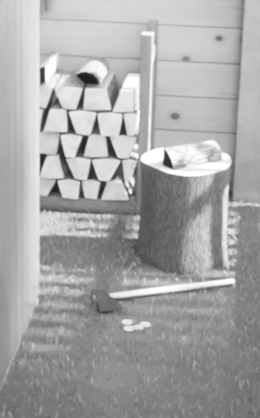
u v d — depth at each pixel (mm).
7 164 3944
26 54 4159
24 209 4308
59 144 5675
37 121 4472
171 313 4629
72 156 5572
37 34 4357
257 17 5557
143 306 4696
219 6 5697
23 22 4065
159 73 5840
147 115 5493
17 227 4193
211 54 5781
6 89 3850
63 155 5690
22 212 4274
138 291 4788
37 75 4410
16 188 4128
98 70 5561
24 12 4073
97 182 5624
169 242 5015
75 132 5573
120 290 4858
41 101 5515
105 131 5513
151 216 5063
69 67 5876
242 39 5741
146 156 5111
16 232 4179
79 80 5604
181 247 4997
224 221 5090
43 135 5582
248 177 5830
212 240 5044
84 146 5746
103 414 3937
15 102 4014
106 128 5507
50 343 4398
